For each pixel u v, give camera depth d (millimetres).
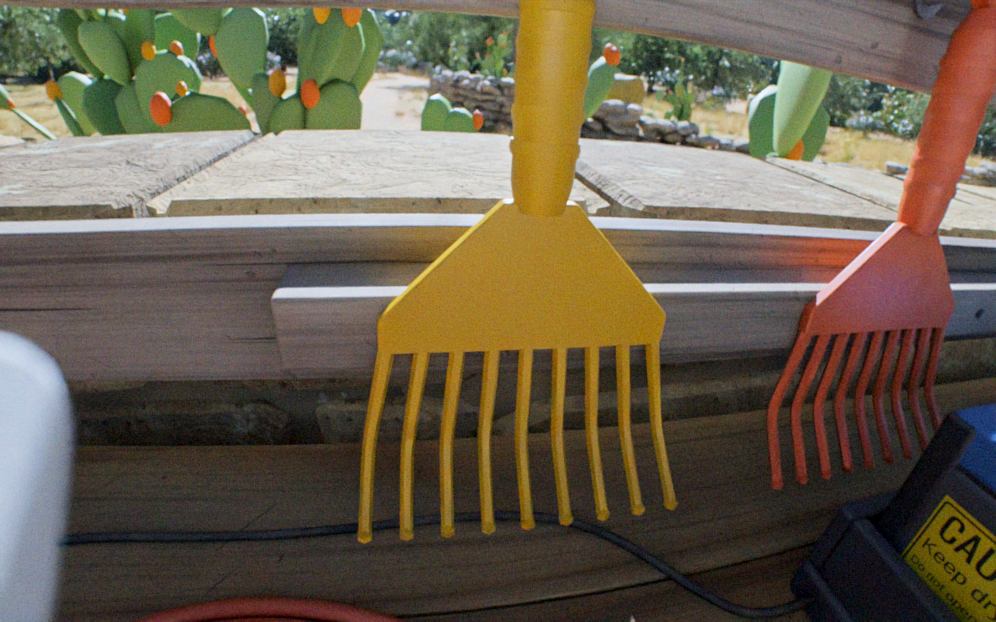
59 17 1588
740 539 324
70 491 301
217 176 394
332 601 255
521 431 251
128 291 234
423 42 21256
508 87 8153
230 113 884
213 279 241
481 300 220
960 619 196
